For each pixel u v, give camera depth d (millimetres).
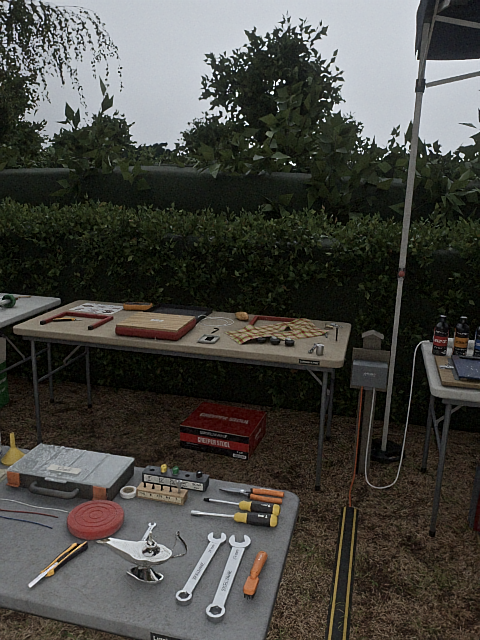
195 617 1073
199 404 3952
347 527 2590
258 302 3702
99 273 3941
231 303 3647
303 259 3558
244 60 44080
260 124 45050
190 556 1243
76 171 9296
